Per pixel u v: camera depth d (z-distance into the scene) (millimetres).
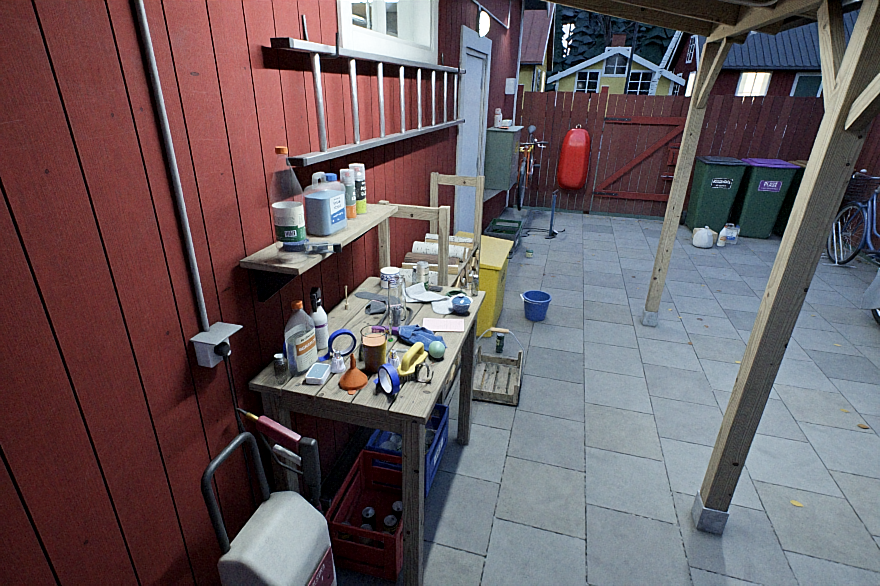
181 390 1269
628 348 3529
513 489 2261
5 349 851
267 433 1427
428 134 3094
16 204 838
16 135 825
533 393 2976
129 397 1114
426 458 2105
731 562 1947
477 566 1896
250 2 1338
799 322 4006
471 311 2043
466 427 2481
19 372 878
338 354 1568
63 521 999
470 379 2358
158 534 1259
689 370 3274
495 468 2383
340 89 1892
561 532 2051
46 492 956
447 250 2314
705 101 3139
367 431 2613
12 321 856
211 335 1291
